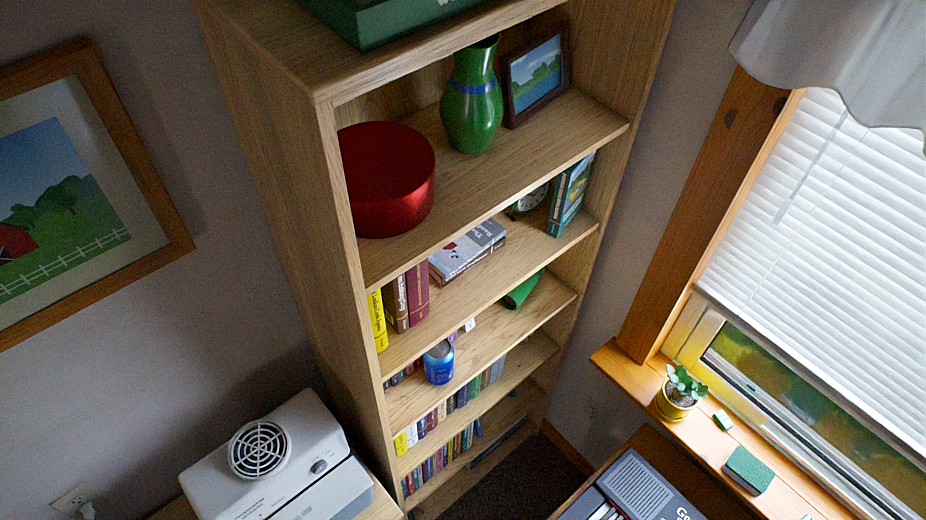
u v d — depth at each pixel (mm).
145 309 952
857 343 995
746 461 1297
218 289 1036
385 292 1013
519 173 965
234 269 1032
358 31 533
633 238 1284
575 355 1748
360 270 764
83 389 967
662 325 1331
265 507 1146
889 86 674
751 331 1166
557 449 2174
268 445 1134
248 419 1363
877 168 824
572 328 1616
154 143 784
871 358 994
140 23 679
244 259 1034
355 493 1215
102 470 1125
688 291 1263
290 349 1301
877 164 824
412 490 1689
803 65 734
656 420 1398
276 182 806
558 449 2174
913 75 654
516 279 1166
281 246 1002
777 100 856
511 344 1383
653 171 1140
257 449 1119
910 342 919
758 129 903
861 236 902
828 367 1077
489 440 1822
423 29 586
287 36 574
